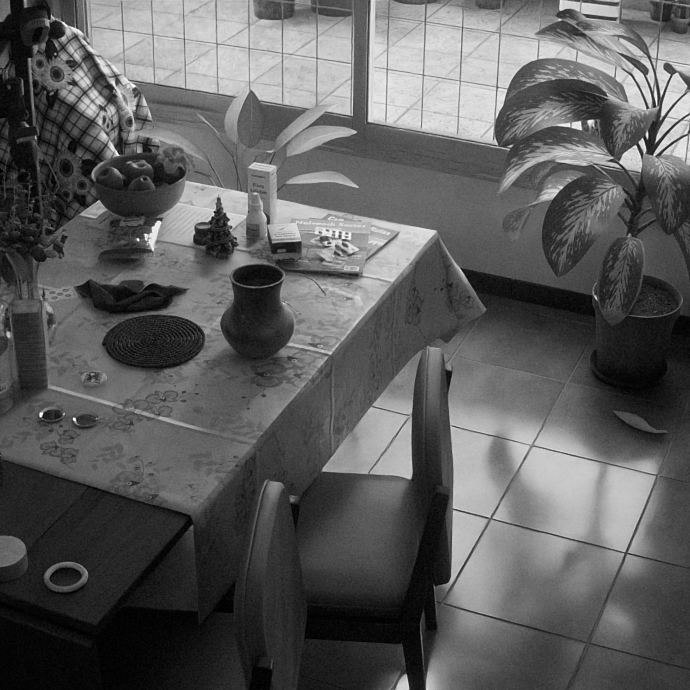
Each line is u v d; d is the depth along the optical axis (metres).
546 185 4.406
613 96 4.094
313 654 3.374
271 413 2.896
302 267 3.425
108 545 2.526
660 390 4.406
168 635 2.742
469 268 4.925
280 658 2.438
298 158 4.996
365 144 4.865
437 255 3.629
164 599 3.537
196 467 2.733
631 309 4.334
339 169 4.950
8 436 2.814
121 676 2.649
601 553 3.713
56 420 2.855
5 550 2.450
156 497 2.649
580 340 4.665
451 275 3.656
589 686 3.281
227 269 3.438
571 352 4.599
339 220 3.659
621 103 3.955
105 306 3.241
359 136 4.868
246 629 2.293
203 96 5.079
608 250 3.981
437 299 3.657
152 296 3.315
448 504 2.895
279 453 2.933
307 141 4.687
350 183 4.267
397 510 3.105
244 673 2.340
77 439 2.810
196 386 2.986
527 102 4.047
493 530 3.798
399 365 3.539
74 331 3.175
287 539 2.585
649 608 3.521
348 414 3.275
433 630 3.453
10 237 2.978
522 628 3.460
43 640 2.376
